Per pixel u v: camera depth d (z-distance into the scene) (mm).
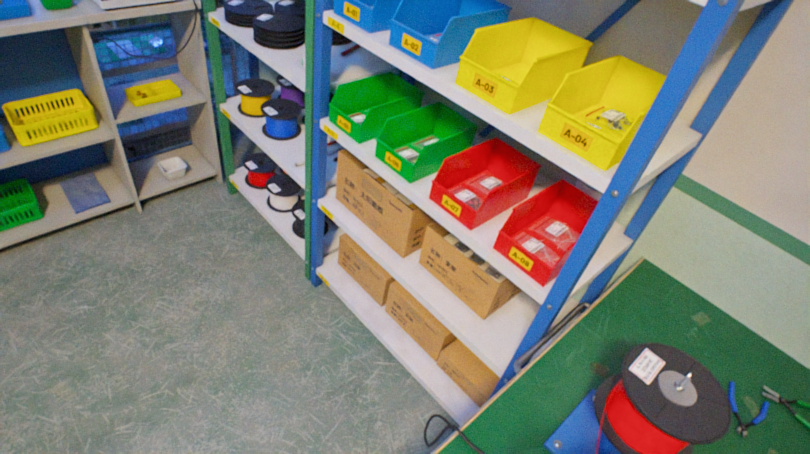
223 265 1993
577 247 906
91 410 1481
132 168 2252
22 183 1978
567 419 849
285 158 1766
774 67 887
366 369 1728
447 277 1405
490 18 1064
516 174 1272
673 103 679
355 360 1749
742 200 1020
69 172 2165
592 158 832
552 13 1179
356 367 1728
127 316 1749
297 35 1591
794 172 928
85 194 2075
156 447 1430
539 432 834
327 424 1559
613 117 934
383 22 1148
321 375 1686
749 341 1059
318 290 1965
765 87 911
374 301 1811
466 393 1570
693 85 668
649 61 1054
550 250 1129
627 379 669
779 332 1065
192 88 2095
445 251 1365
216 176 2367
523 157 1233
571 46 1019
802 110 880
